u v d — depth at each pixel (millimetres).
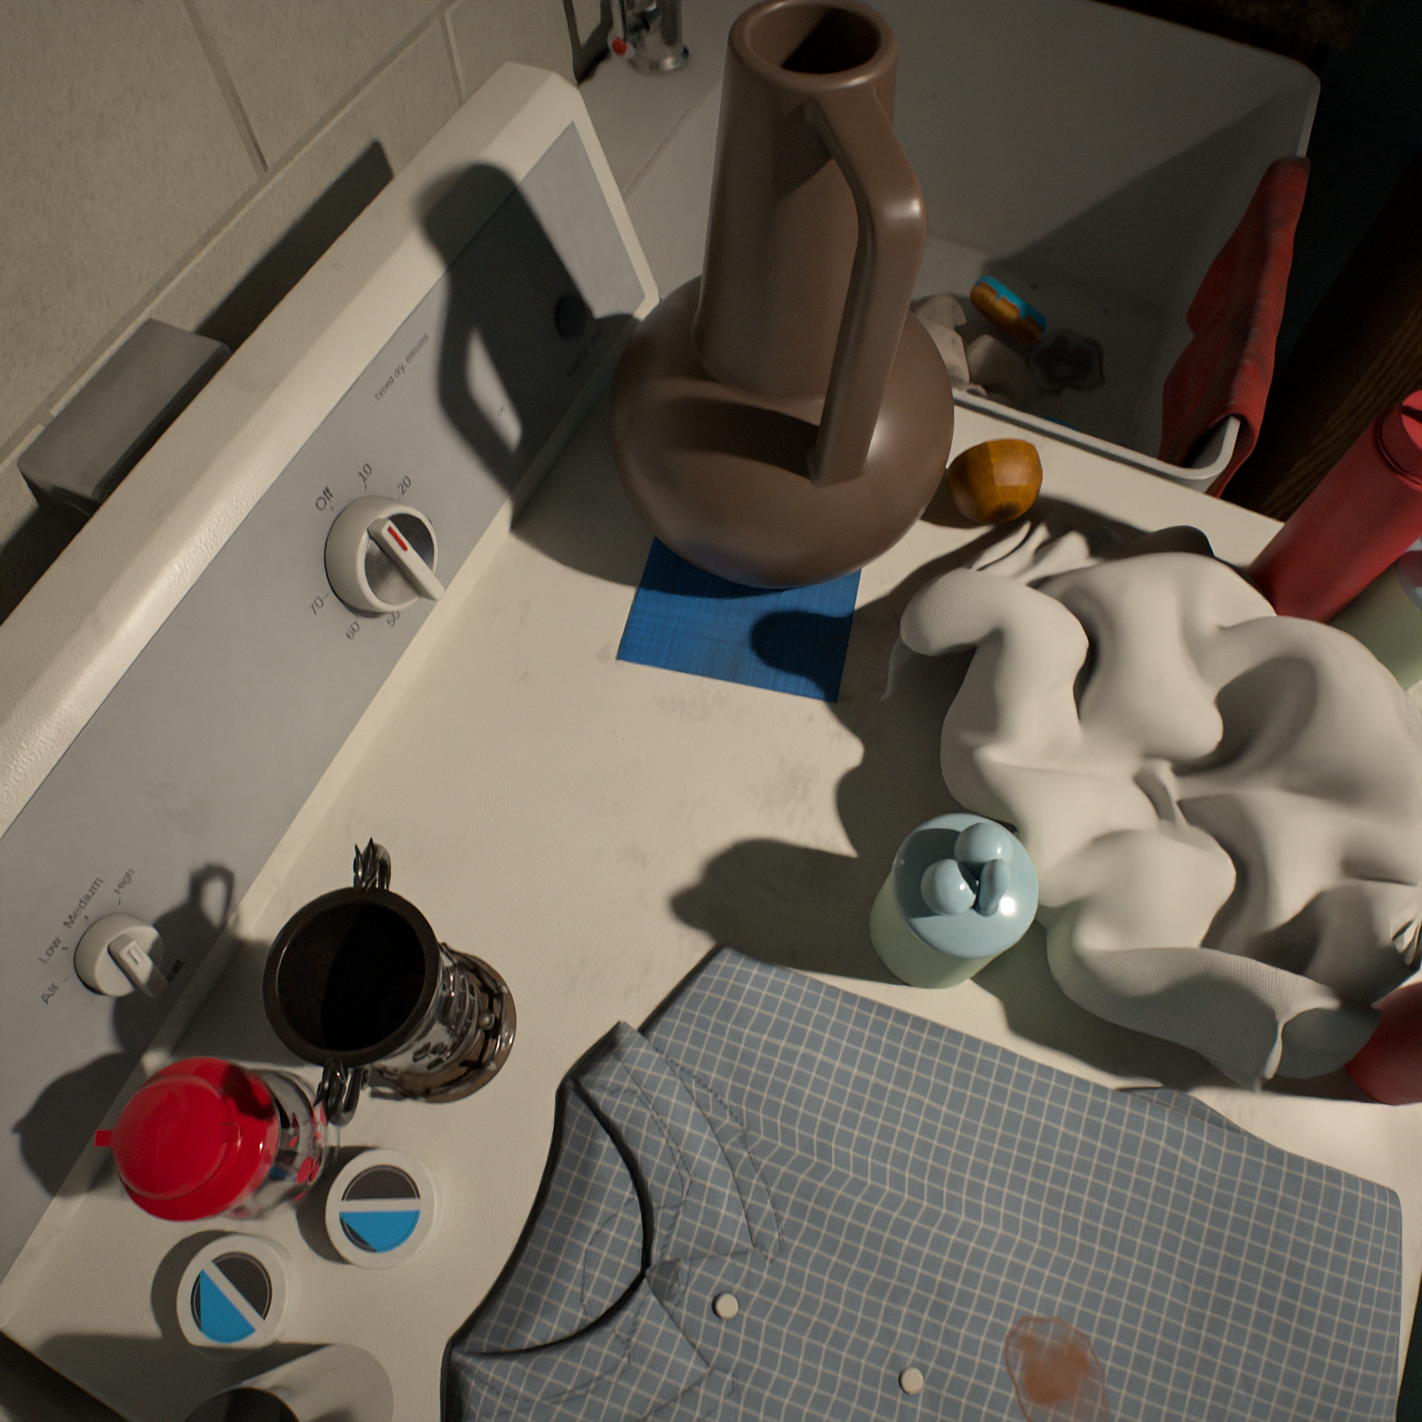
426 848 520
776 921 504
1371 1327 397
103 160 492
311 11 576
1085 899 450
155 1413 407
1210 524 610
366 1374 397
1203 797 488
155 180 527
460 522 561
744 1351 413
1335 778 451
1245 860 458
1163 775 501
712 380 491
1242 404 699
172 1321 423
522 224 550
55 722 389
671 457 501
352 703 521
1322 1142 456
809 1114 450
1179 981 422
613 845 521
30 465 514
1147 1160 435
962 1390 405
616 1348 415
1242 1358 399
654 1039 474
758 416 484
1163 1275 417
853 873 514
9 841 380
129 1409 407
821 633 574
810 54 400
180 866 451
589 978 491
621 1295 427
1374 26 2048
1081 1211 431
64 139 468
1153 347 1151
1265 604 532
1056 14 959
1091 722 500
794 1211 435
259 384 456
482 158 528
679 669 564
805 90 355
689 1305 422
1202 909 455
